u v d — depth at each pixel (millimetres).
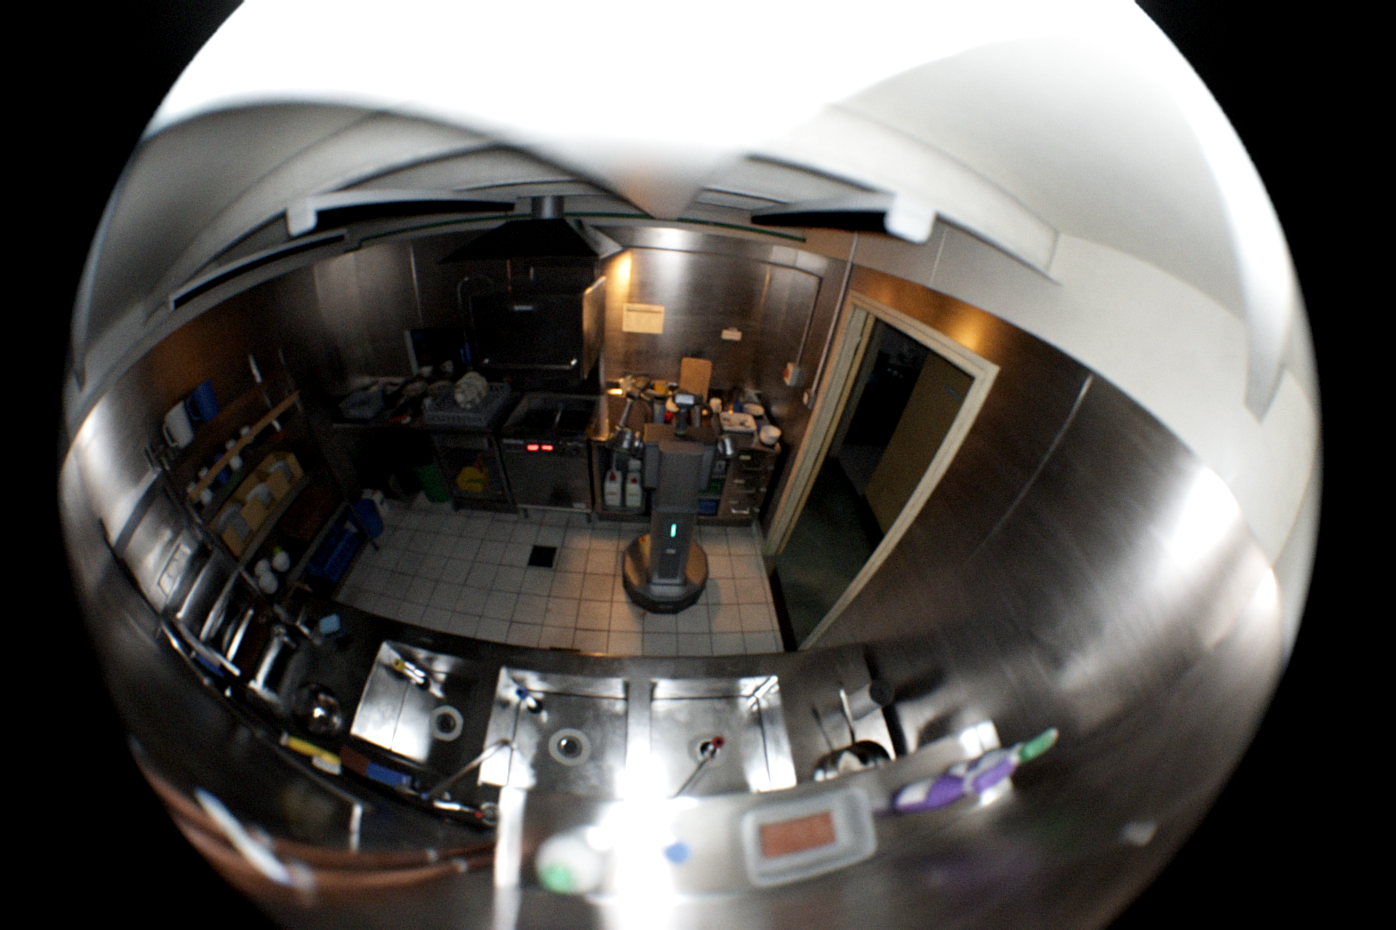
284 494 1247
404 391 2353
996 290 709
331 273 1622
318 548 1706
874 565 1271
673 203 619
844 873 281
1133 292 294
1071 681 383
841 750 841
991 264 708
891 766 471
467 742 764
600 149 182
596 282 2008
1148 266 233
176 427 436
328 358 1808
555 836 343
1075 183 226
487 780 716
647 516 2773
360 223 1166
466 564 2228
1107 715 247
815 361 1950
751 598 2352
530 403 2682
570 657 1095
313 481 1749
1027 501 633
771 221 1116
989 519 754
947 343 929
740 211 1928
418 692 1026
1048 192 317
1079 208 286
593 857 234
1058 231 450
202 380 674
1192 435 193
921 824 351
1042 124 160
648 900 262
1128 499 351
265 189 263
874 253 1311
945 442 945
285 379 1399
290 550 1337
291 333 1379
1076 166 186
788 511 2376
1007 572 665
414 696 1005
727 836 379
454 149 358
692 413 2133
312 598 945
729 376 2769
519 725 1048
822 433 1987
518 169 832
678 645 2012
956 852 193
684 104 99
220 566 586
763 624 2187
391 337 2291
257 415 1176
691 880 307
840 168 413
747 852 353
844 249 1569
